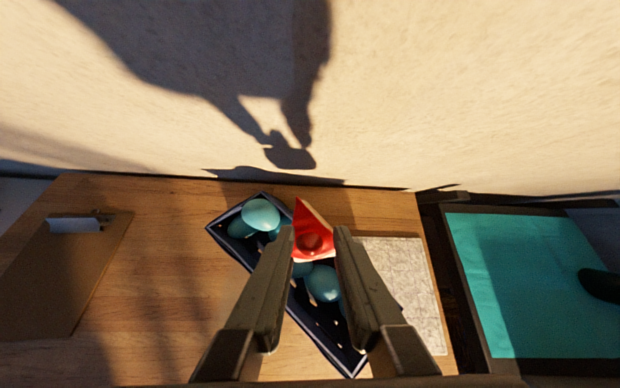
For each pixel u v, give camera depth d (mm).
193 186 303
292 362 204
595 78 74
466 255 282
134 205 279
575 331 242
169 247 253
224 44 67
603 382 212
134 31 63
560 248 302
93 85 92
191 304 223
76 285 220
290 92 91
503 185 284
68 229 244
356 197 319
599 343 236
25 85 95
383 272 256
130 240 253
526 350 227
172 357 198
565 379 213
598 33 57
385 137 136
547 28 56
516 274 274
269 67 76
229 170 266
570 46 62
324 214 298
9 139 177
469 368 429
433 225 562
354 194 322
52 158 242
